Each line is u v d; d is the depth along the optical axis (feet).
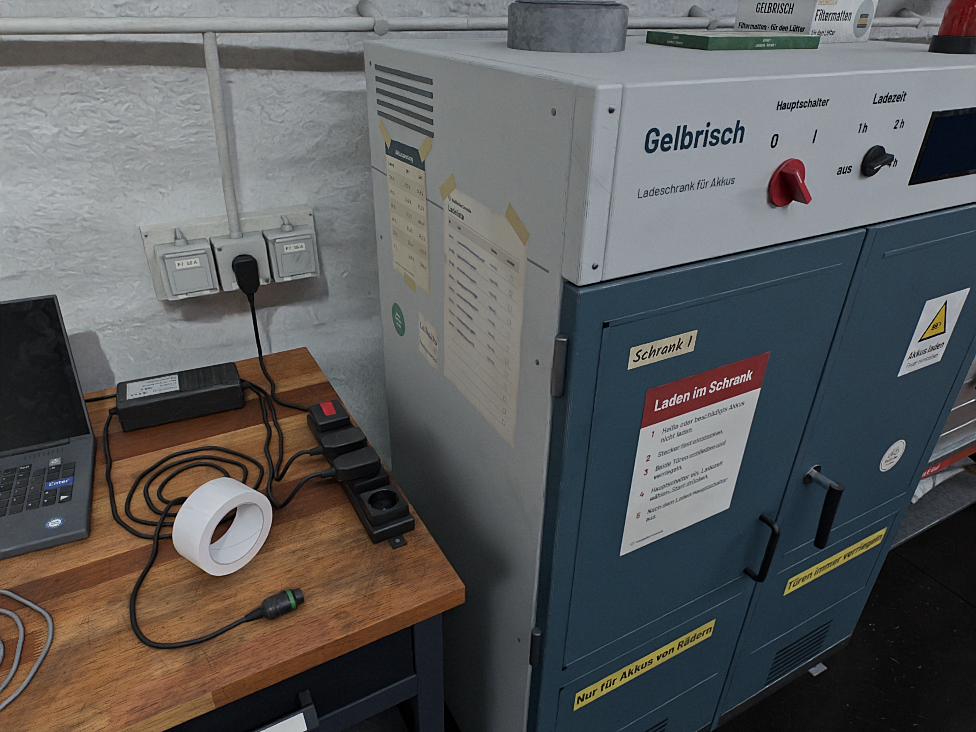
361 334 4.811
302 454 3.046
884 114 2.492
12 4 2.710
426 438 3.796
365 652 2.645
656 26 4.096
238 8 3.146
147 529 2.866
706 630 3.788
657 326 2.403
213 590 2.583
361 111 3.861
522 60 2.445
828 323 2.958
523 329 2.507
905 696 5.243
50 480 3.051
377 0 3.458
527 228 2.318
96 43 2.949
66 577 2.627
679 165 2.107
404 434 4.153
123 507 2.983
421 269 3.269
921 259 3.104
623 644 3.376
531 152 2.188
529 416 2.625
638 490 2.813
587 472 2.580
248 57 3.330
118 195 3.480
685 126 2.045
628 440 2.625
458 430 3.330
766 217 2.427
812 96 2.260
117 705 2.164
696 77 2.042
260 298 4.265
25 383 3.191
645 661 3.583
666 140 2.035
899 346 3.387
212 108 3.245
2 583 2.595
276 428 3.515
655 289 2.310
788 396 3.073
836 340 3.058
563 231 2.137
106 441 3.381
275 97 3.568
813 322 2.895
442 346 3.262
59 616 2.464
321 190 4.050
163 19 2.876
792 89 2.199
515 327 2.555
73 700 2.177
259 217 3.810
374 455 2.998
